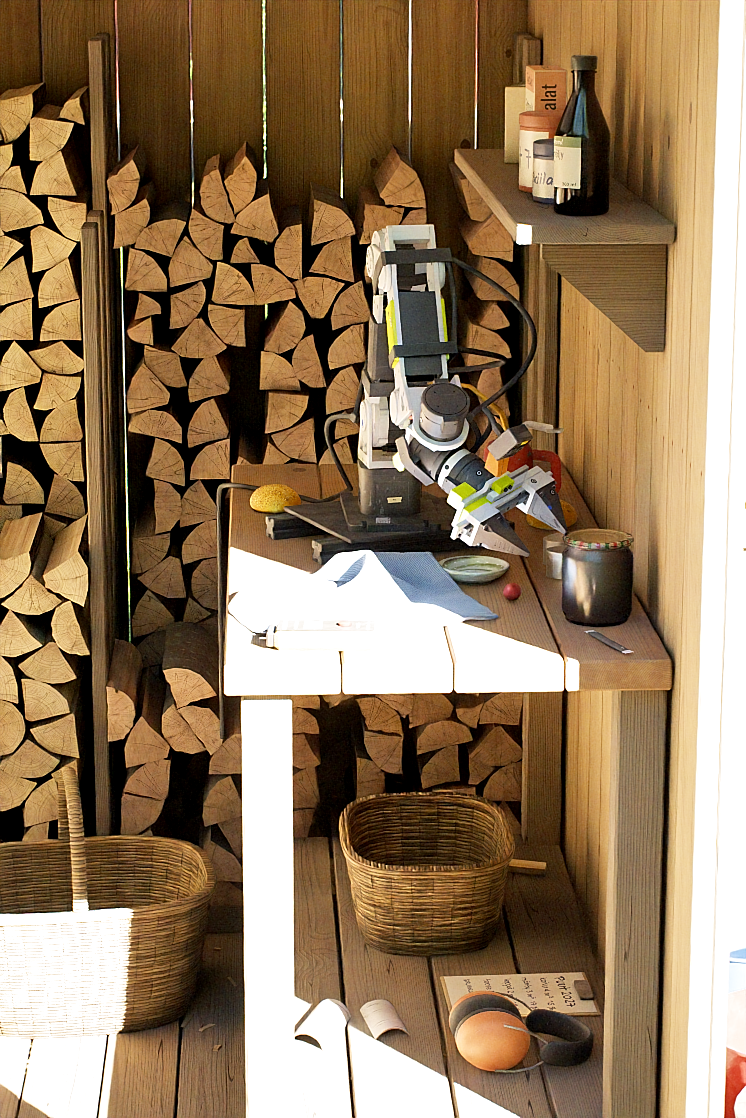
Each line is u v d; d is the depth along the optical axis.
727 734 3.029
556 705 4.319
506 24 4.845
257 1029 3.290
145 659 4.774
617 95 3.644
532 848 4.362
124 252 4.912
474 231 4.652
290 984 3.278
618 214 3.239
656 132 3.293
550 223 3.148
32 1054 4.109
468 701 4.511
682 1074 3.164
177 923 4.145
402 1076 3.516
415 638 3.271
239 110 4.860
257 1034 3.292
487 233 4.609
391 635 3.284
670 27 3.174
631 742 3.223
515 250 4.827
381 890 3.869
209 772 4.487
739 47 2.841
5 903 4.395
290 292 4.625
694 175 3.012
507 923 4.061
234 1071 4.050
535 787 4.351
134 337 4.630
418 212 4.607
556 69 3.583
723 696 3.018
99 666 4.459
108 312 4.648
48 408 4.650
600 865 3.914
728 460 2.953
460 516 3.362
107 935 4.110
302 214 4.911
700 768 3.036
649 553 3.389
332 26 4.831
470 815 4.156
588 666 3.176
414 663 3.167
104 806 4.519
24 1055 4.106
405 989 3.797
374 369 3.649
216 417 4.676
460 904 3.875
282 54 4.839
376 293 3.604
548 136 3.443
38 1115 3.903
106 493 4.561
